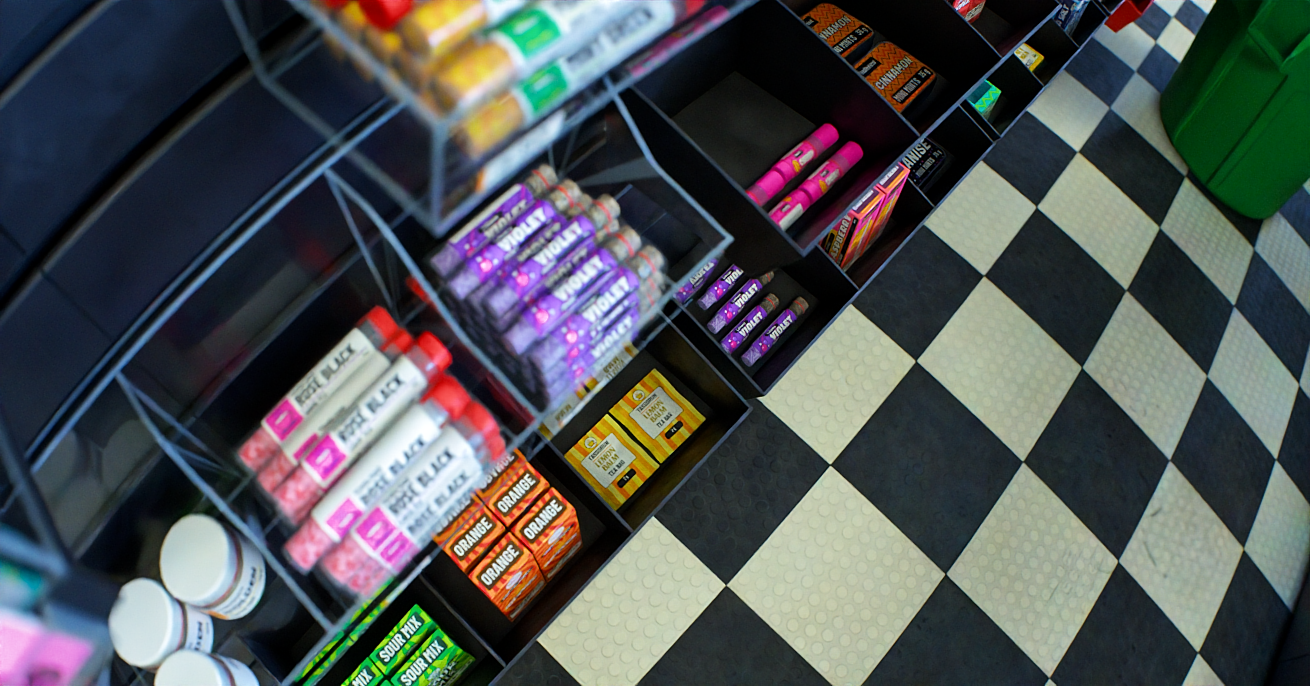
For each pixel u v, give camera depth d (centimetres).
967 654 137.9
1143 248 166.6
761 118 57.2
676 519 145.3
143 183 26.1
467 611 69.1
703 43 52.2
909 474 148.0
